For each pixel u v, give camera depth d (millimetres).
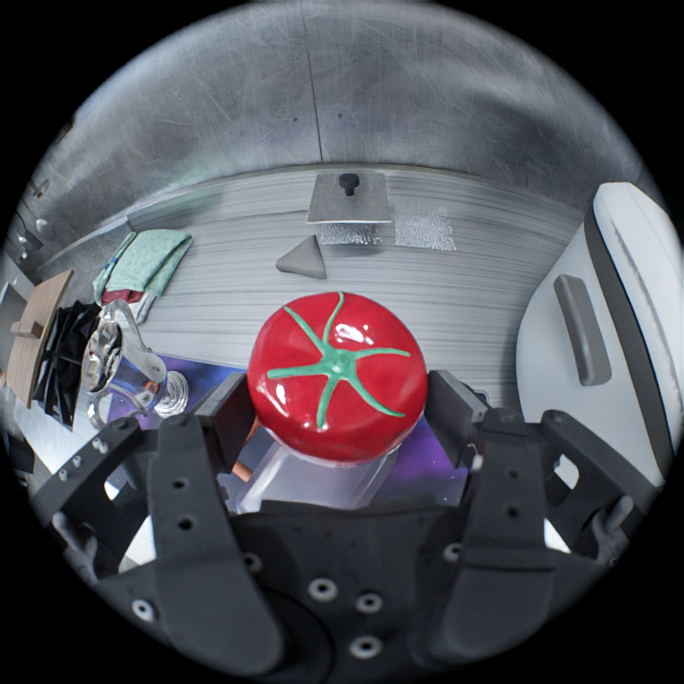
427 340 288
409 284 322
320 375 87
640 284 69
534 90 141
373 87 212
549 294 191
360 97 228
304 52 163
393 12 93
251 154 312
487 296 309
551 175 261
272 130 276
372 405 81
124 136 215
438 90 200
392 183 336
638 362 76
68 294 471
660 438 51
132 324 214
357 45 152
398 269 333
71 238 392
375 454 81
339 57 172
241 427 87
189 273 361
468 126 240
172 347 306
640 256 67
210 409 69
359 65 182
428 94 209
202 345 304
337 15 105
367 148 303
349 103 238
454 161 300
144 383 199
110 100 130
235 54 149
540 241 354
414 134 272
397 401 83
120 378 166
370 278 329
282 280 337
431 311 304
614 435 98
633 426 80
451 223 371
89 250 417
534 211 320
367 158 319
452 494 214
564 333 157
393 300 313
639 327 76
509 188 299
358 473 164
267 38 134
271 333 90
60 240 382
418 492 219
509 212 339
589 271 124
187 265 369
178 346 306
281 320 92
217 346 302
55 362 353
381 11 94
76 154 188
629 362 84
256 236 380
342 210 277
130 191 330
